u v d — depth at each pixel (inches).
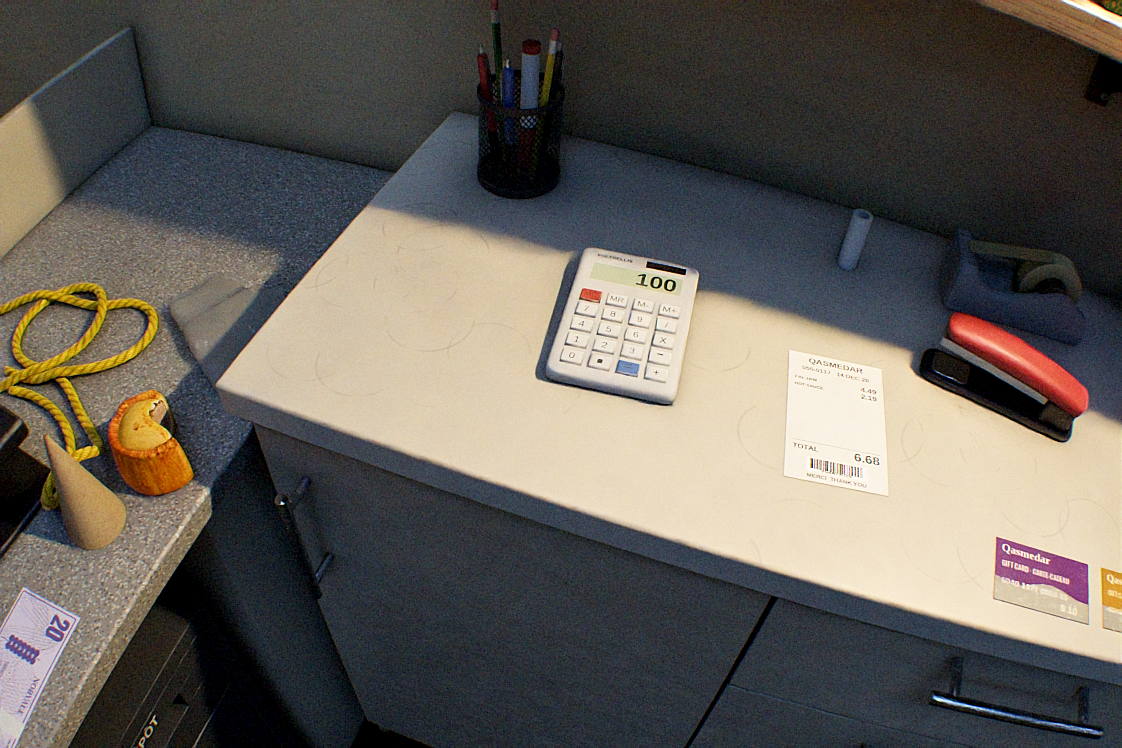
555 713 35.69
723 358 25.84
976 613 19.97
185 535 25.32
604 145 33.91
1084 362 26.87
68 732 20.42
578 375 24.41
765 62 29.22
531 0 30.58
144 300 32.10
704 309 27.33
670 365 24.76
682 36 29.64
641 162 33.17
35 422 27.41
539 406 24.13
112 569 23.73
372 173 38.66
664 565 24.13
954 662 22.53
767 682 27.27
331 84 36.59
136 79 39.16
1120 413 25.22
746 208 31.44
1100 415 25.10
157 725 28.88
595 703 33.33
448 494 25.43
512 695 35.82
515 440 23.25
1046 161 27.33
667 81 31.22
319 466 27.12
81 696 20.97
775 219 31.08
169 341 30.57
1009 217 29.62
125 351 29.57
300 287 27.10
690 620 25.90
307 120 38.59
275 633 35.62
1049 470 23.36
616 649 29.06
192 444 27.31
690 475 22.73
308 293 26.92
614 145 34.15
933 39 26.04
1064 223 28.71
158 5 36.03
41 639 21.67
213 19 35.78
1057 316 26.73
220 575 30.91
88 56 35.00
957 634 20.18
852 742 28.74
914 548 21.35
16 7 38.65
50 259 33.78
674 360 24.89
